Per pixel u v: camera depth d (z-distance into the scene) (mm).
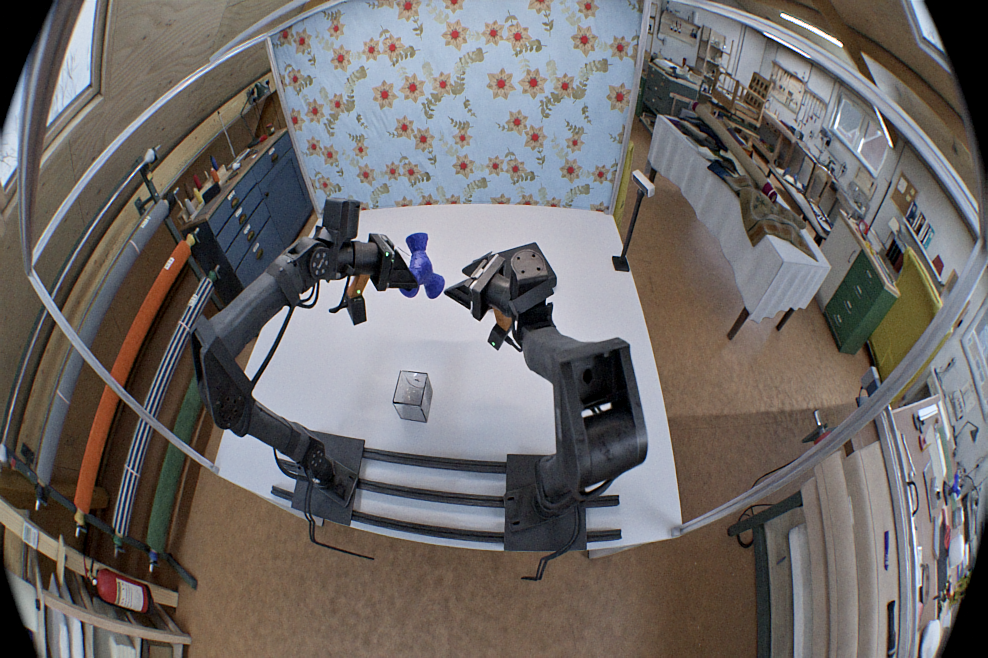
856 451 411
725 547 1092
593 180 1107
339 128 979
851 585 233
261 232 1912
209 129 1444
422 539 611
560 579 1142
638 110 3910
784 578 728
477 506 647
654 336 1777
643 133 3604
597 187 1127
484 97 914
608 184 1109
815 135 2560
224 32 938
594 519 620
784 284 1291
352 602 1079
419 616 1069
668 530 585
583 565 1165
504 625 1051
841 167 2109
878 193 1381
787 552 785
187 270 2486
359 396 795
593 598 1083
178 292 2296
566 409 287
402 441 730
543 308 520
